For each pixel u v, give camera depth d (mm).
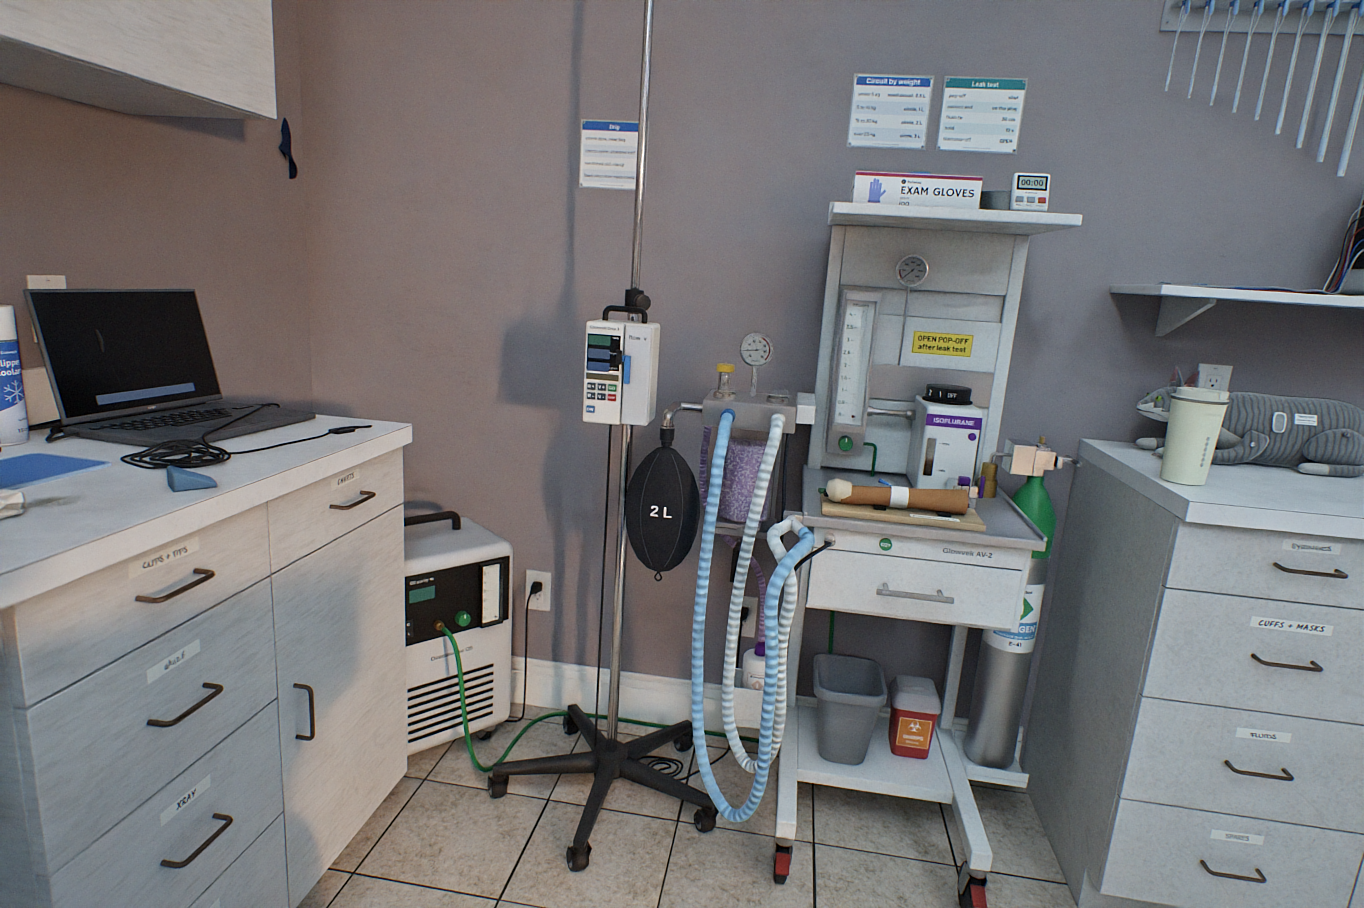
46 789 871
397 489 1596
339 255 2064
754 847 1744
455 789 1869
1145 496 1505
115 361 1400
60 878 899
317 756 1400
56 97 1356
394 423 1580
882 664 2068
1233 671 1407
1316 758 1417
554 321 2011
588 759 1844
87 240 1440
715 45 1816
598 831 1761
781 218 1873
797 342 1928
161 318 1497
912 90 1769
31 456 1167
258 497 1145
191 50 1246
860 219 1575
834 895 1622
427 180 1986
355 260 2060
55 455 1180
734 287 1924
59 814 890
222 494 1071
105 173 1464
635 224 1591
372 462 1489
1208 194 1724
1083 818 1643
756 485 1487
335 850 1492
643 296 1588
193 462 1194
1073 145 1745
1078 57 1707
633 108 1873
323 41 1953
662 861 1684
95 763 932
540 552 2153
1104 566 1661
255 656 1204
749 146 1850
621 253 1949
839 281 1768
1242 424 1645
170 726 1005
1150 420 1839
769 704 1382
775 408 1579
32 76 1196
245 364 1886
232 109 1372
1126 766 1477
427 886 1577
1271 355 1771
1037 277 1813
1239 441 1656
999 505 1647
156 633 1005
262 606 1209
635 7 1825
